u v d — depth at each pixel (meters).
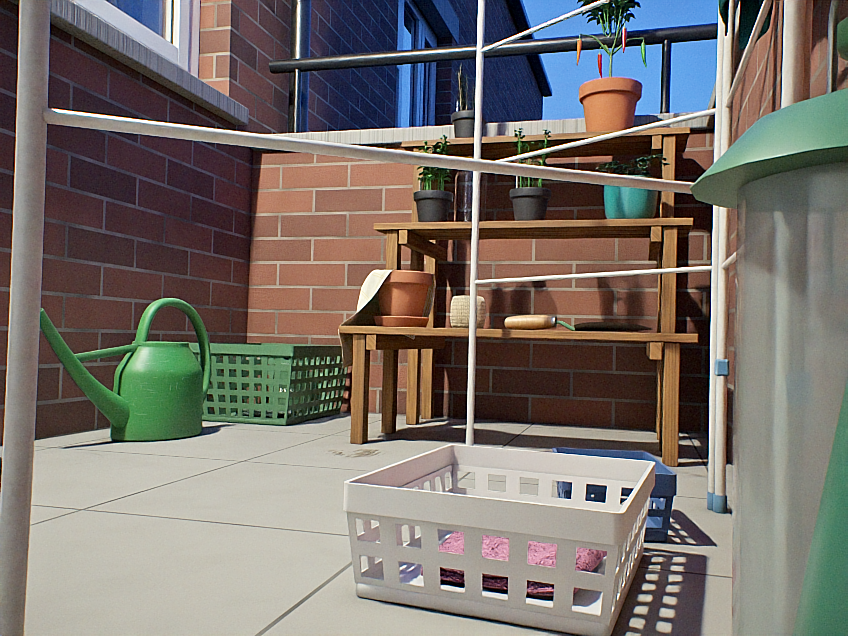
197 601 0.645
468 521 0.616
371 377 2.239
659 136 1.829
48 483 1.121
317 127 2.839
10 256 1.475
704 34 2.055
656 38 2.088
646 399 2.026
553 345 2.097
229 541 0.830
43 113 0.396
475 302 1.455
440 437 1.743
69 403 1.633
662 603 0.673
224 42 2.238
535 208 1.763
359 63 2.326
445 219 1.848
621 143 1.916
